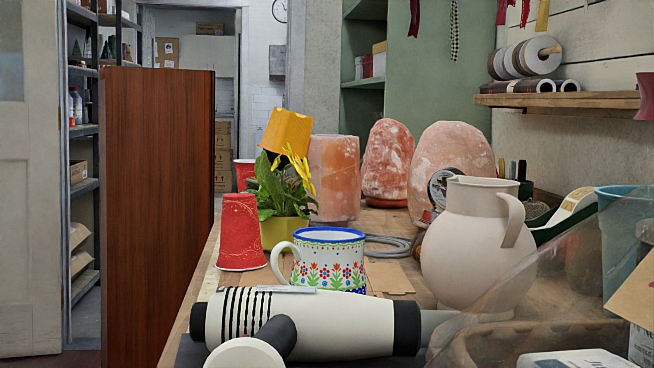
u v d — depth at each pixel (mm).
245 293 676
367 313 666
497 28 1957
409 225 1491
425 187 1295
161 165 2547
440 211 1155
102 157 2674
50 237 3040
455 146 1289
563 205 1113
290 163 1199
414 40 1936
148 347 2611
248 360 538
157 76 2504
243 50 6740
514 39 1764
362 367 676
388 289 966
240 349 540
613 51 1268
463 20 1943
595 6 1340
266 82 6810
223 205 1058
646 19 1163
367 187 1712
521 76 1575
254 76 6792
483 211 822
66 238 3188
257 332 613
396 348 667
